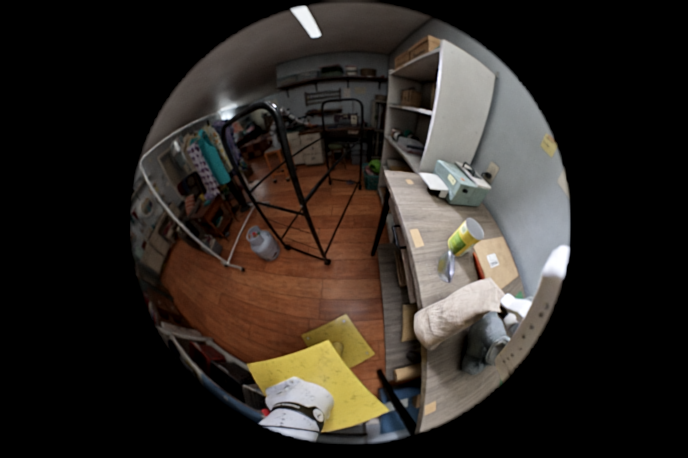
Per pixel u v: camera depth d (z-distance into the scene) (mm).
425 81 573
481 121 298
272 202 1801
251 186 2182
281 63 949
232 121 277
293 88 1491
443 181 476
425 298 247
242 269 1061
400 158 1395
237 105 2518
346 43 667
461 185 365
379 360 630
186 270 890
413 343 581
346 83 1531
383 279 924
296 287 1050
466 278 259
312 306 948
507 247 288
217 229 1108
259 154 3309
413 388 329
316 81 1431
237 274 1058
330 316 899
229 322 687
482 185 347
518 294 150
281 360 200
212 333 513
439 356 142
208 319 603
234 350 498
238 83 957
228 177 854
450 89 241
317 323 853
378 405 103
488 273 247
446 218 405
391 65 1071
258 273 1102
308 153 2208
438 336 138
